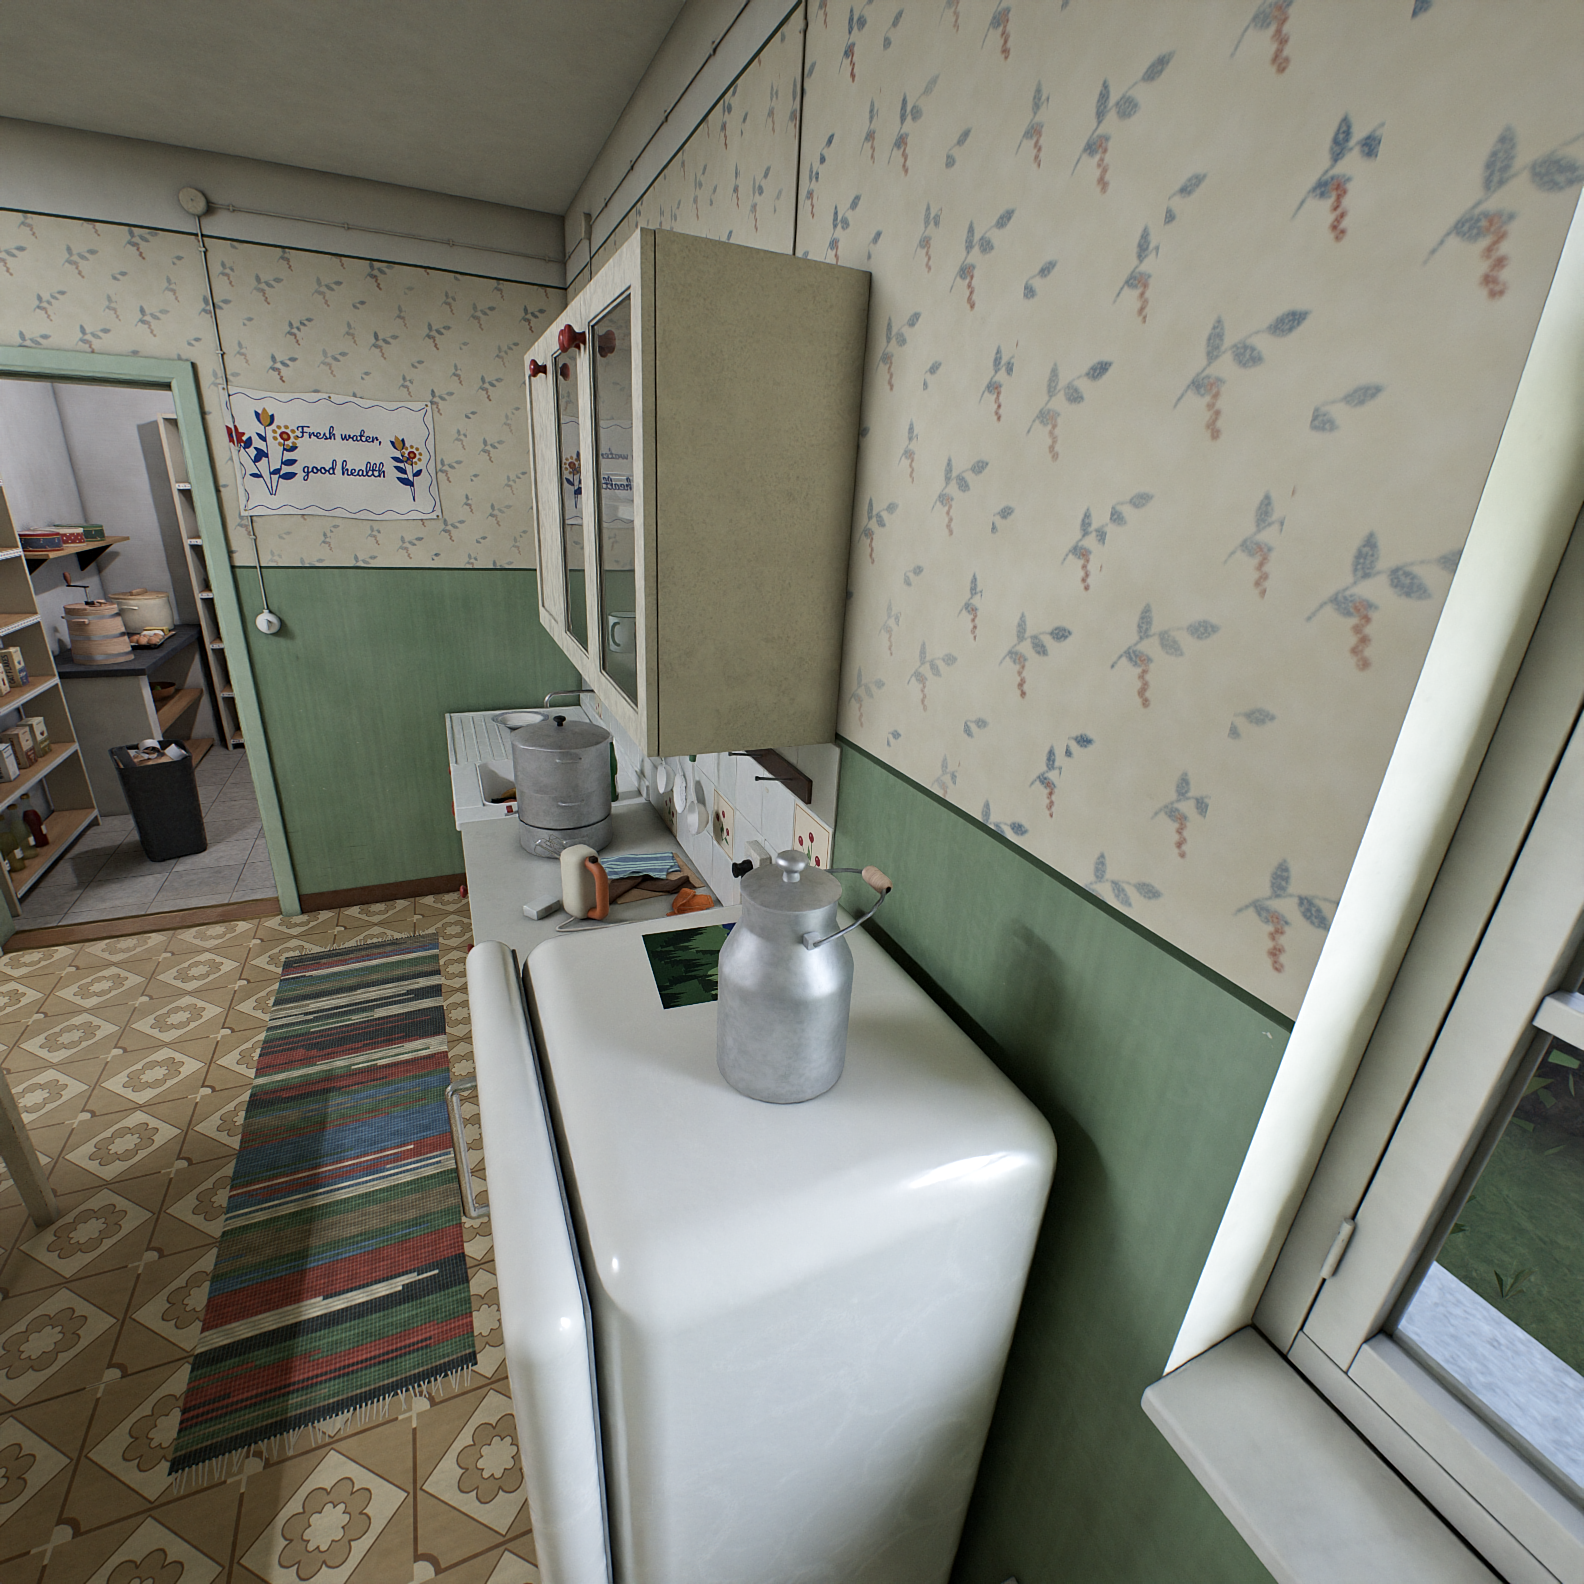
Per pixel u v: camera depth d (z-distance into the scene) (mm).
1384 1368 673
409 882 3423
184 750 3711
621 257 962
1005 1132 759
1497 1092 588
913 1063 838
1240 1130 639
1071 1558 903
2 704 3170
